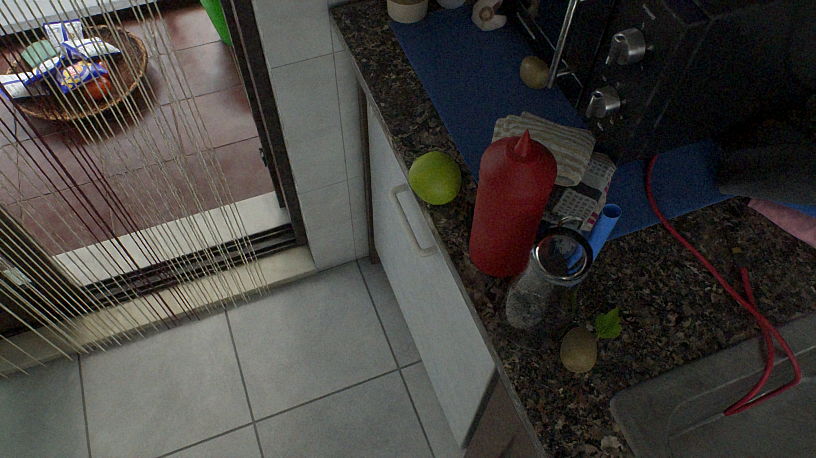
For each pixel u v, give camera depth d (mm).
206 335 1694
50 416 1572
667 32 672
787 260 797
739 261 782
